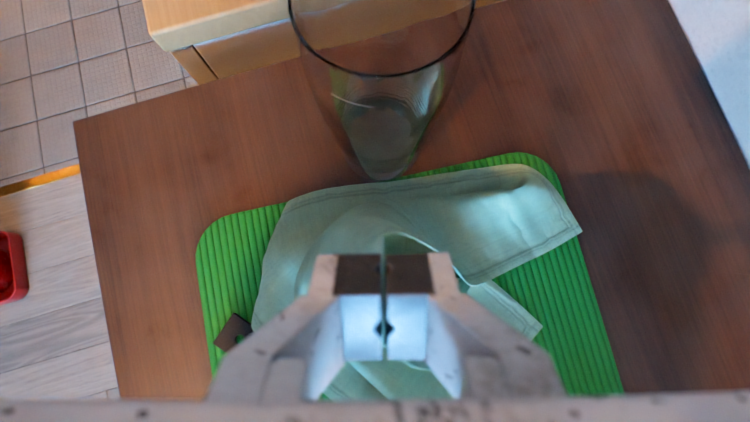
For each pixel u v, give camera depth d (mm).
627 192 288
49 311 1149
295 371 66
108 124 299
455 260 258
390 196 282
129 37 1306
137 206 287
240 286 273
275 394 62
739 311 272
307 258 225
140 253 281
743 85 280
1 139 1245
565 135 296
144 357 268
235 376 65
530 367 65
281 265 266
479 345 72
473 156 293
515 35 310
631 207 286
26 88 1276
